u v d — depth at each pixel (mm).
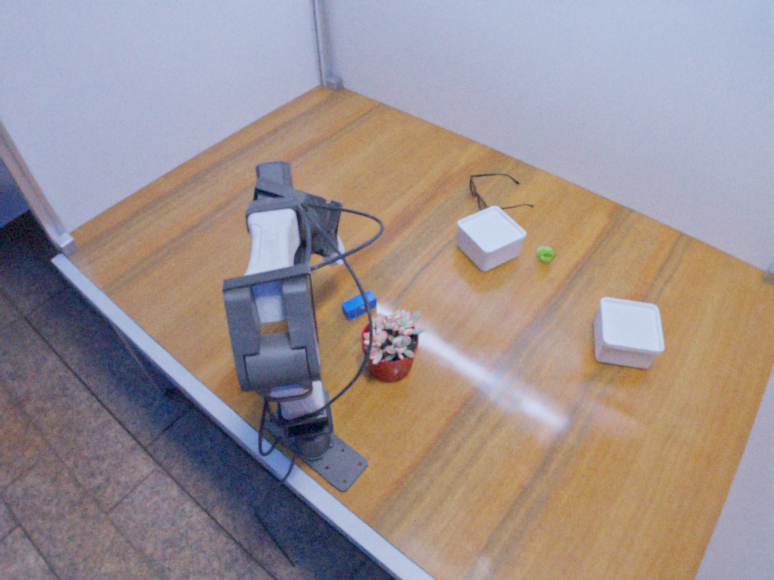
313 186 1385
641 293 1134
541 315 1097
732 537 710
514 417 944
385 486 863
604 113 1209
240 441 949
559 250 1223
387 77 1581
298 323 560
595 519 820
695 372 999
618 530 807
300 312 559
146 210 1331
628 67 1105
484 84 1376
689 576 755
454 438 919
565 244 1236
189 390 987
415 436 922
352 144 1511
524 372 1006
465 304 1118
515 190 1369
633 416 940
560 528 812
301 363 568
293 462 826
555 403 961
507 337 1061
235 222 1295
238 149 1503
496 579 764
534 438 916
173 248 1237
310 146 1507
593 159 1305
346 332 1072
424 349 1044
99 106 1186
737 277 1163
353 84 1693
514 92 1333
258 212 712
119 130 1259
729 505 800
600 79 1164
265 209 714
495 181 1394
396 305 1118
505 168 1432
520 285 1152
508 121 1401
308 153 1484
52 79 1068
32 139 1096
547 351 1037
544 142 1369
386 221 1292
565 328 1074
